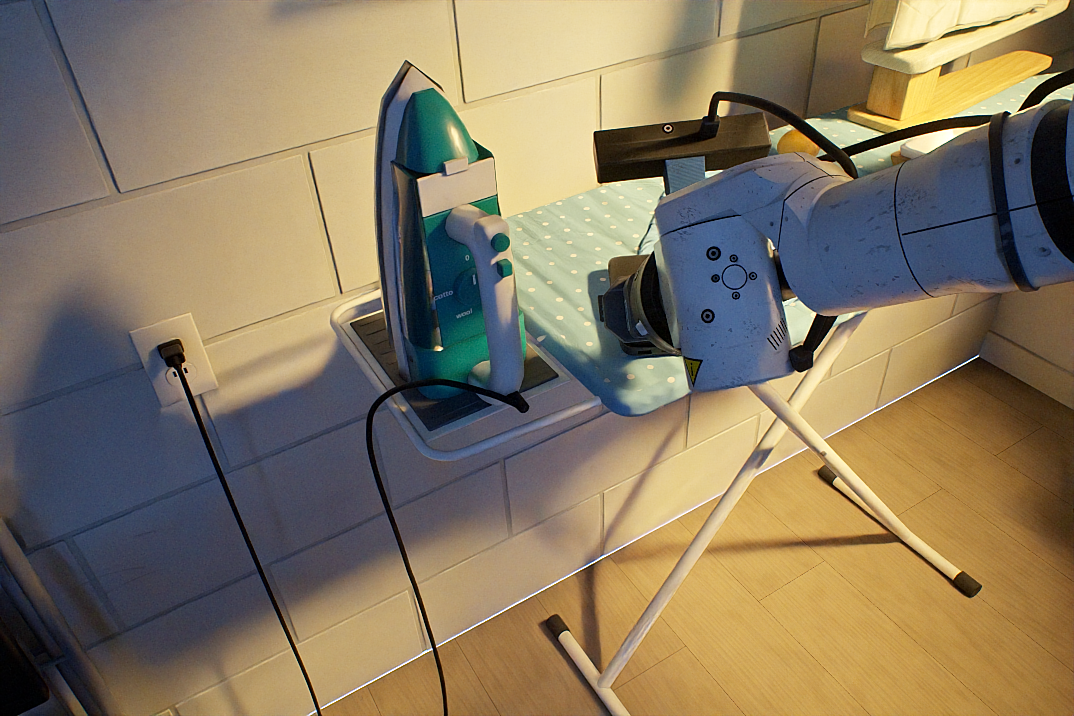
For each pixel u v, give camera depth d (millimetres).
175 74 825
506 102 1038
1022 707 1404
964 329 2037
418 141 634
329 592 1327
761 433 1781
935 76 1141
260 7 834
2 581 983
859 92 1379
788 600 1597
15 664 990
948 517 1738
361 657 1456
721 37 1170
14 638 996
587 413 1437
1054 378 1991
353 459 1209
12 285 846
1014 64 1301
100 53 782
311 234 991
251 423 1084
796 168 421
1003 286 339
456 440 1301
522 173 1106
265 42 854
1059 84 352
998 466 1846
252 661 1316
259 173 920
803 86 1302
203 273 946
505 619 1597
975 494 1784
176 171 873
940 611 1560
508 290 643
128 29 784
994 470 1837
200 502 1106
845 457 1893
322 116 925
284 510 1190
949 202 331
